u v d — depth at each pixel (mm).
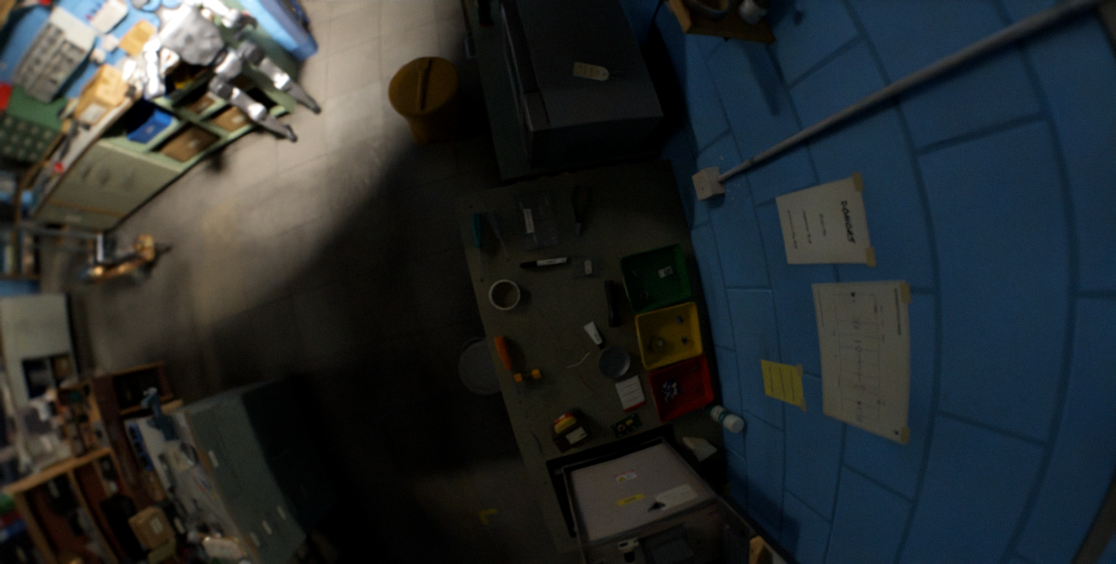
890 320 382
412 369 1644
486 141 1665
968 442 236
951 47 162
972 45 130
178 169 1198
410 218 1621
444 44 1598
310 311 1542
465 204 898
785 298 641
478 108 1652
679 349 1002
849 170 401
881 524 383
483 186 1673
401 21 1541
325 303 1557
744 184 681
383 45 1536
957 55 153
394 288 1619
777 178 573
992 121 153
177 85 725
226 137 1280
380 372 1617
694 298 1008
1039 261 137
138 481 774
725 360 958
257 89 1273
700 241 950
